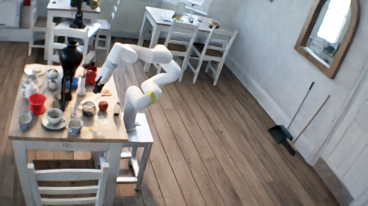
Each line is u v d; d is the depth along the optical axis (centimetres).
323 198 267.3
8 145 203.9
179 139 286.7
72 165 160.5
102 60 377.6
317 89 309.6
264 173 278.7
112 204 189.3
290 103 351.5
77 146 147.4
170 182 234.6
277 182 271.9
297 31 339.2
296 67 342.4
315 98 312.3
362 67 246.8
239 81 451.2
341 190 265.1
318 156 302.8
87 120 155.7
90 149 152.0
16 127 130.7
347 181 260.2
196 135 300.5
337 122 280.2
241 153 296.6
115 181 174.7
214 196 234.7
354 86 257.8
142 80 363.4
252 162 288.7
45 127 139.2
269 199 248.3
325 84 298.2
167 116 313.9
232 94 405.3
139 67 391.0
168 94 353.6
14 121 133.6
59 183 145.7
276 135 346.4
